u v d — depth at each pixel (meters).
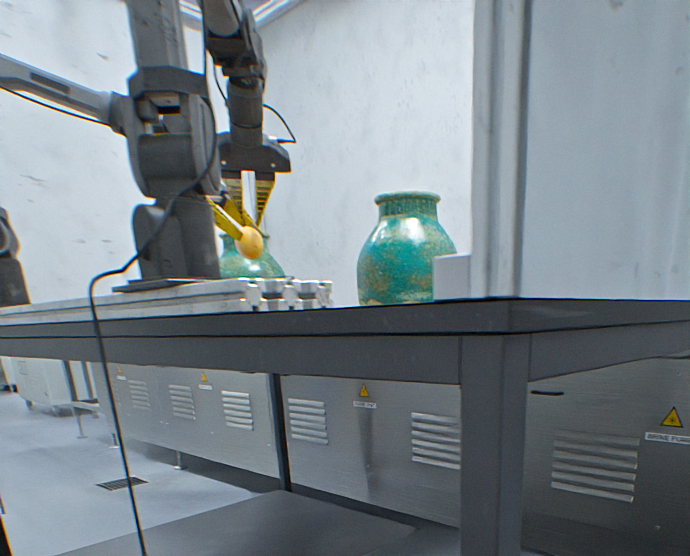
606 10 0.328
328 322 0.426
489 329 0.336
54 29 1.506
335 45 1.639
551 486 1.775
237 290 0.511
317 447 2.558
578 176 0.340
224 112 1.891
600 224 0.377
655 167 0.431
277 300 0.543
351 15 1.576
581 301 0.389
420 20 1.443
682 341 0.611
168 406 3.476
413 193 1.106
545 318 0.356
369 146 1.654
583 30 0.311
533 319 0.345
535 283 0.324
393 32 1.502
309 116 1.775
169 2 0.556
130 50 1.648
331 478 2.583
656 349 0.553
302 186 1.879
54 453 4.304
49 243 1.593
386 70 1.546
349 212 1.779
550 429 1.730
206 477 3.488
